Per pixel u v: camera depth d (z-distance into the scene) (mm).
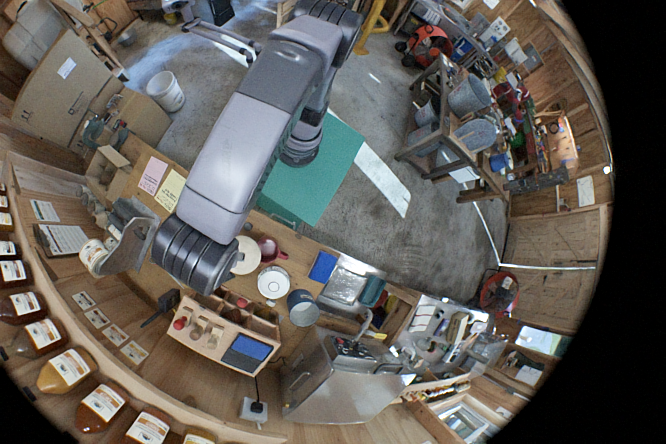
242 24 2025
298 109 133
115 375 139
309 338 520
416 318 584
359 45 1908
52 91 590
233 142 122
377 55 2011
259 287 567
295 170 851
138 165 691
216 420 144
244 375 459
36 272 161
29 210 341
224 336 397
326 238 1539
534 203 1102
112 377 135
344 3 2005
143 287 589
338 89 1837
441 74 1159
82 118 1009
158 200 665
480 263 1501
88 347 146
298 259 650
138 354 309
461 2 1063
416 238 1560
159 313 439
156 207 661
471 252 1534
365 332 500
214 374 405
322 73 137
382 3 1200
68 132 898
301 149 682
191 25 433
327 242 1533
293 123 145
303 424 255
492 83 1508
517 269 1063
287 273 614
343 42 155
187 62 1857
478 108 826
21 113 377
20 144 545
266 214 1560
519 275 971
